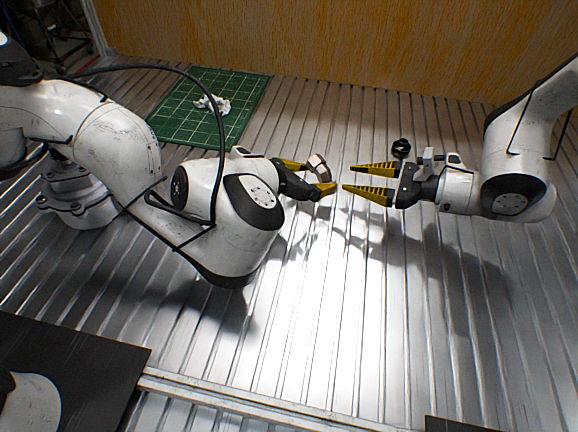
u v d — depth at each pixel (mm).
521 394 527
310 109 1079
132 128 467
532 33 942
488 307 640
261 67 1196
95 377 491
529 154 495
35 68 426
